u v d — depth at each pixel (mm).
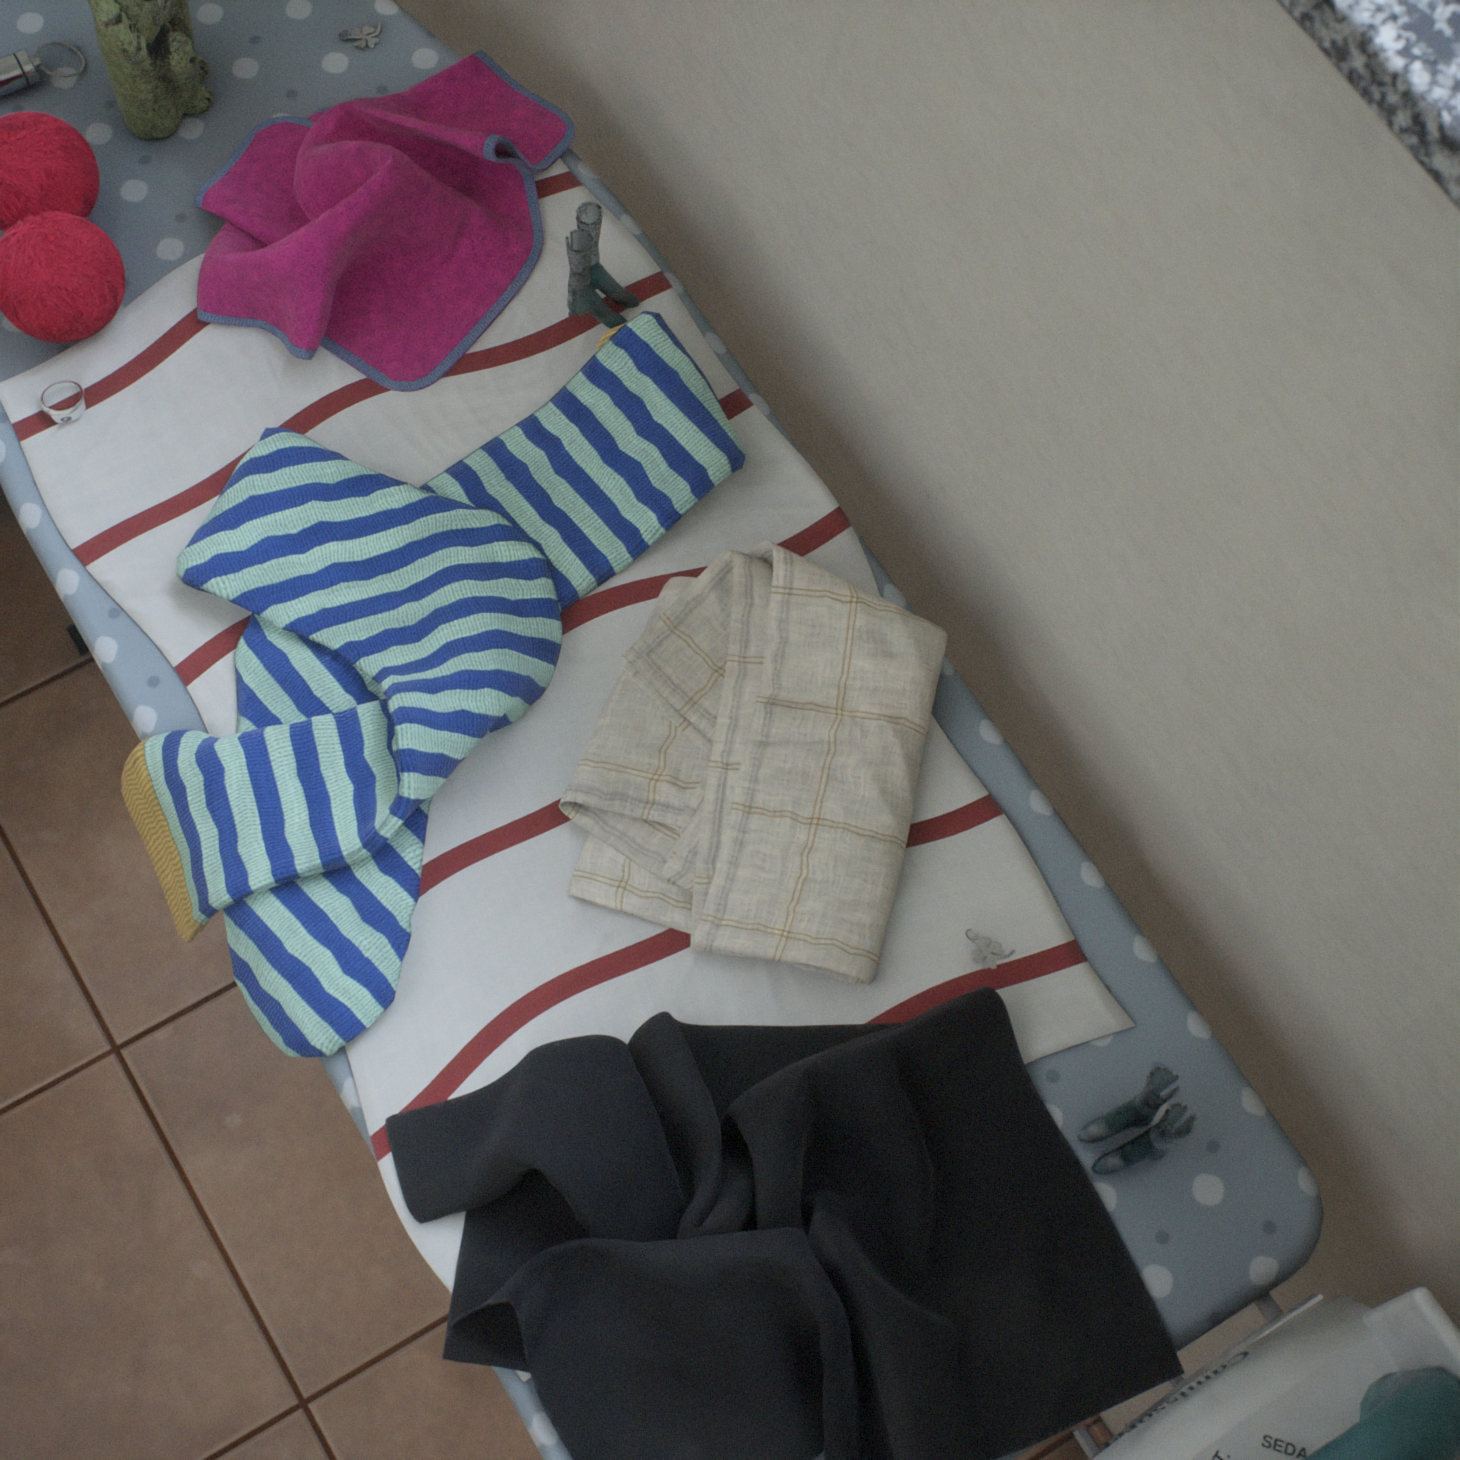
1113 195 760
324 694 992
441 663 979
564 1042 923
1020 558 987
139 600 1019
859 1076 906
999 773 1002
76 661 1941
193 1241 1756
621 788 979
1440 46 590
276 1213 1767
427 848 978
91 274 1027
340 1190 1775
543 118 1128
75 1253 1750
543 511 1034
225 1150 1784
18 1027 1817
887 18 843
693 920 963
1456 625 704
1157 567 871
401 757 941
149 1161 1779
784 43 938
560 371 1073
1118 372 820
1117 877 1075
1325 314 683
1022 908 977
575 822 986
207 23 1145
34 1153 1778
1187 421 792
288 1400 1713
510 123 1124
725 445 1027
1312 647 793
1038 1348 903
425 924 966
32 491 1040
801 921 955
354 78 1135
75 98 1125
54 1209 1762
